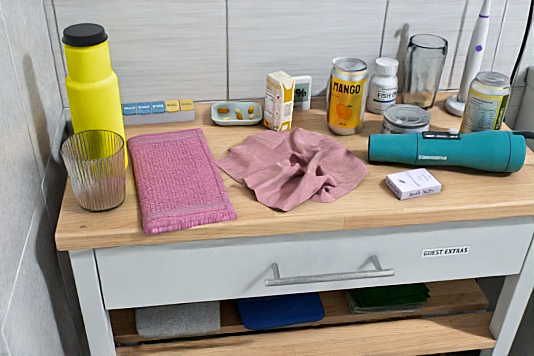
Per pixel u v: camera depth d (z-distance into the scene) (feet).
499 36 3.751
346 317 3.894
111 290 3.046
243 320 3.666
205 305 3.714
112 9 3.494
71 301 3.658
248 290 3.180
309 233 3.013
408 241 3.138
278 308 3.728
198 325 3.622
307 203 3.009
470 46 3.624
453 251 3.223
